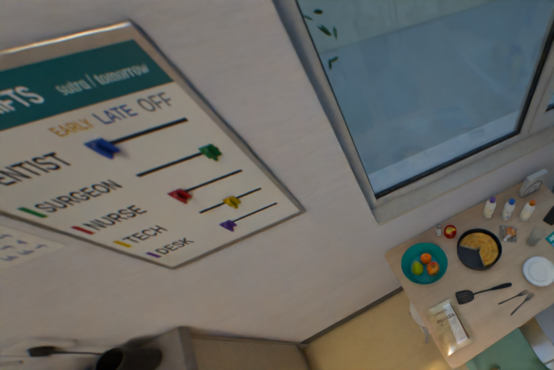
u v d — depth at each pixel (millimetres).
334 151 603
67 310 572
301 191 647
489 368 1222
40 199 386
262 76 416
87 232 456
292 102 470
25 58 283
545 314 1329
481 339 983
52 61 294
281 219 673
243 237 655
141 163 416
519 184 1297
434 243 1150
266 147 512
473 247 1112
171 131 403
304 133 529
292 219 709
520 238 1168
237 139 462
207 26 342
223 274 741
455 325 975
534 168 1314
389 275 1463
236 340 1076
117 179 416
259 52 390
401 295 1823
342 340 1691
